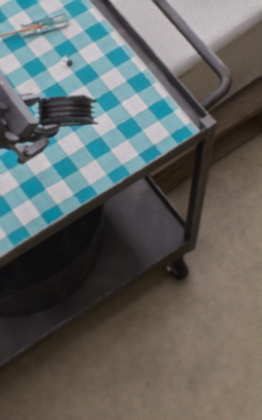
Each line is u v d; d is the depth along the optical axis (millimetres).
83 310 2204
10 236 1785
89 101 1647
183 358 2329
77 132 1882
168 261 2302
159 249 2296
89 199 1818
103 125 1889
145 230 2319
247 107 2474
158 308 2385
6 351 2187
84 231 2145
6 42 1977
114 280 2262
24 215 1804
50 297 2186
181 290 2406
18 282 2092
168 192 2527
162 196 2341
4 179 1838
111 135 1879
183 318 2374
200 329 2361
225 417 2265
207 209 2505
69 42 1976
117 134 1880
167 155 1842
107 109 1905
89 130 1884
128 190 2366
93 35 1983
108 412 2272
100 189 1827
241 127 2588
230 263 2437
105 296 2220
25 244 1762
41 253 2122
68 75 1940
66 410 2274
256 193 2524
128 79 1936
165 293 2403
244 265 2435
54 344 2346
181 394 2290
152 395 2289
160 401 2283
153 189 2367
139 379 2306
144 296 2399
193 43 1937
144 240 2307
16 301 2145
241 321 2369
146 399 2285
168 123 1890
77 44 1973
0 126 1527
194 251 2452
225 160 2568
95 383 2303
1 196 1822
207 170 2015
